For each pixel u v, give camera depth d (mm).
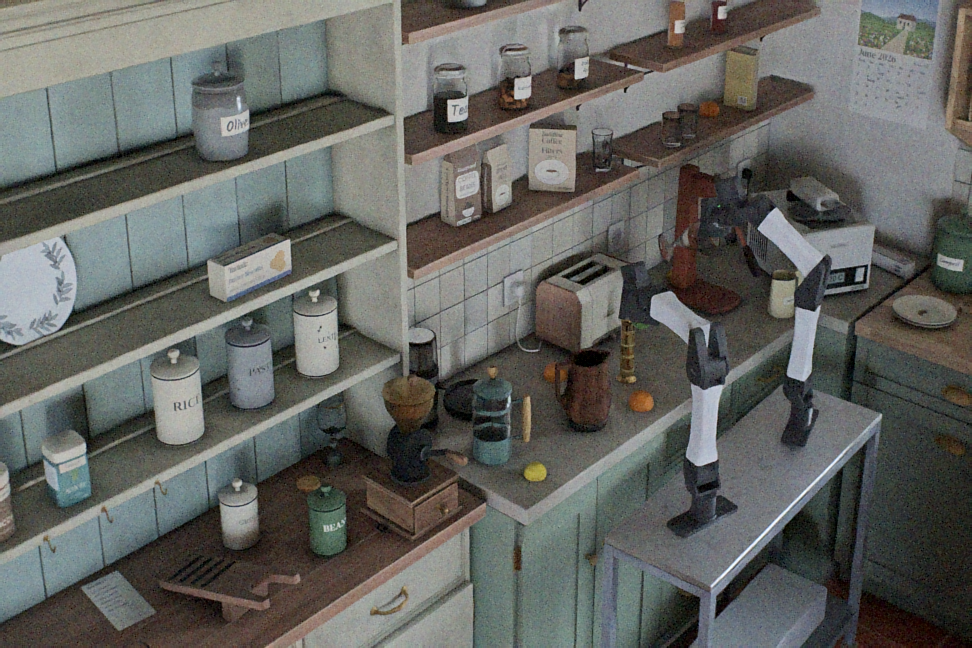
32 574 2882
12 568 2839
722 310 4218
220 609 2903
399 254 3195
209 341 3109
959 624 4312
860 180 4773
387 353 3284
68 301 2738
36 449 2815
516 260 3947
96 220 2526
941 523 4191
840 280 4333
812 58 4774
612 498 3591
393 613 3174
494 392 3366
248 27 2686
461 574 3349
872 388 4222
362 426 3478
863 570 4056
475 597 3477
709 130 4312
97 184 2651
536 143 3764
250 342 2970
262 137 2918
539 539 3362
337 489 3093
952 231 4301
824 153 4843
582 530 3512
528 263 3996
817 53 4755
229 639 2816
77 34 2396
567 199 3753
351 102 3151
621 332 3790
